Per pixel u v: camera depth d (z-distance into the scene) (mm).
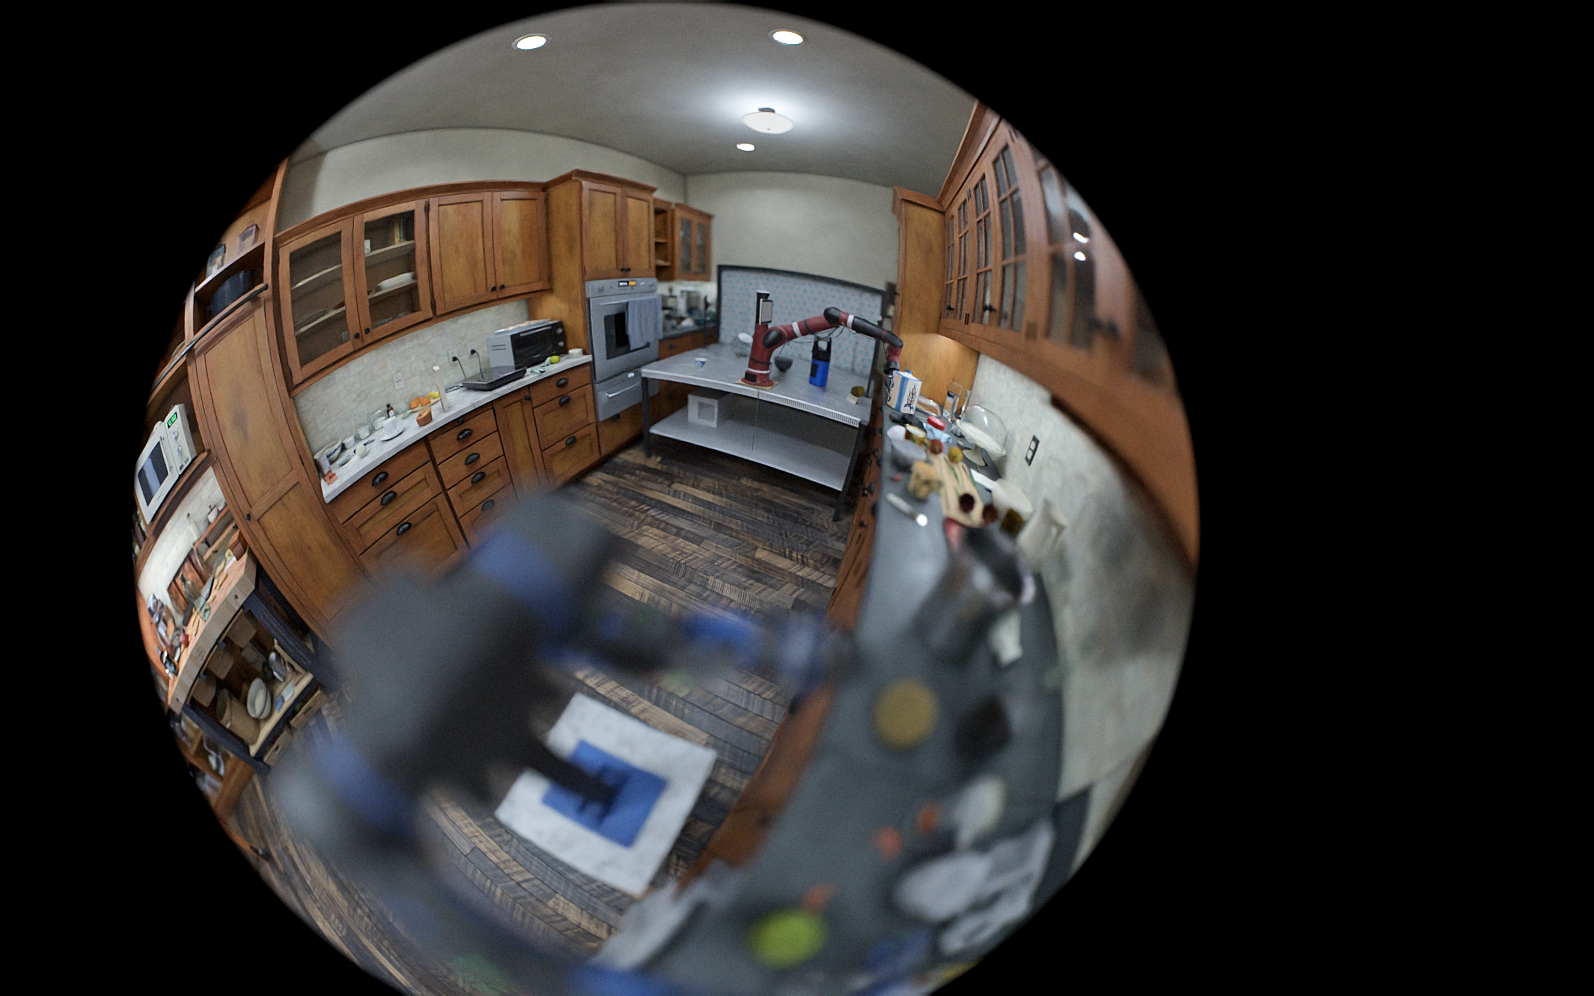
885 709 368
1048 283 178
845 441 2580
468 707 148
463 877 587
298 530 935
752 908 197
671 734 1190
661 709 1275
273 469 724
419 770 114
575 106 739
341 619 143
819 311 2371
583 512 267
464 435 1495
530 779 276
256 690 629
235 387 363
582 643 410
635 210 1668
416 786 121
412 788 116
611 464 2711
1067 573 396
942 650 430
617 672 400
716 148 1588
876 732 366
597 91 591
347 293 743
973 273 626
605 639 400
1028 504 654
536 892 618
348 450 1253
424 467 1372
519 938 68
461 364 1817
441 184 730
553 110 733
